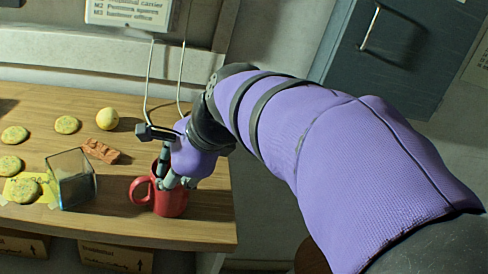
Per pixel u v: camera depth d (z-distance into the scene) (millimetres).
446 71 926
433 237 119
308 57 986
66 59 875
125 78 970
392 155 157
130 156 813
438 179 143
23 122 800
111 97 958
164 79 955
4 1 668
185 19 880
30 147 749
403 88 953
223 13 854
